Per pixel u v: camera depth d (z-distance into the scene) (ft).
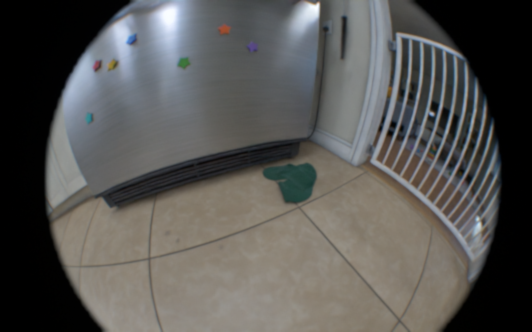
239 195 1.372
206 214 1.138
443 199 1.316
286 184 1.518
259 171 1.744
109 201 0.787
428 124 6.690
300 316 0.522
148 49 0.365
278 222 1.131
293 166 1.792
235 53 0.775
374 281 0.636
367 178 1.753
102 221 0.703
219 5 0.369
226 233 1.006
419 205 1.252
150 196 1.219
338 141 2.191
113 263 0.449
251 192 1.419
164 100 0.726
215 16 0.447
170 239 0.866
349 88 1.621
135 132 0.700
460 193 1.465
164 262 0.692
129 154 0.746
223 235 0.988
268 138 1.476
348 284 0.666
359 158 1.931
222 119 1.101
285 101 1.294
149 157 0.892
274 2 0.483
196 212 1.142
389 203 1.320
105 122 0.441
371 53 0.963
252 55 0.846
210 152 1.224
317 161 2.052
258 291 0.663
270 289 0.679
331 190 1.506
